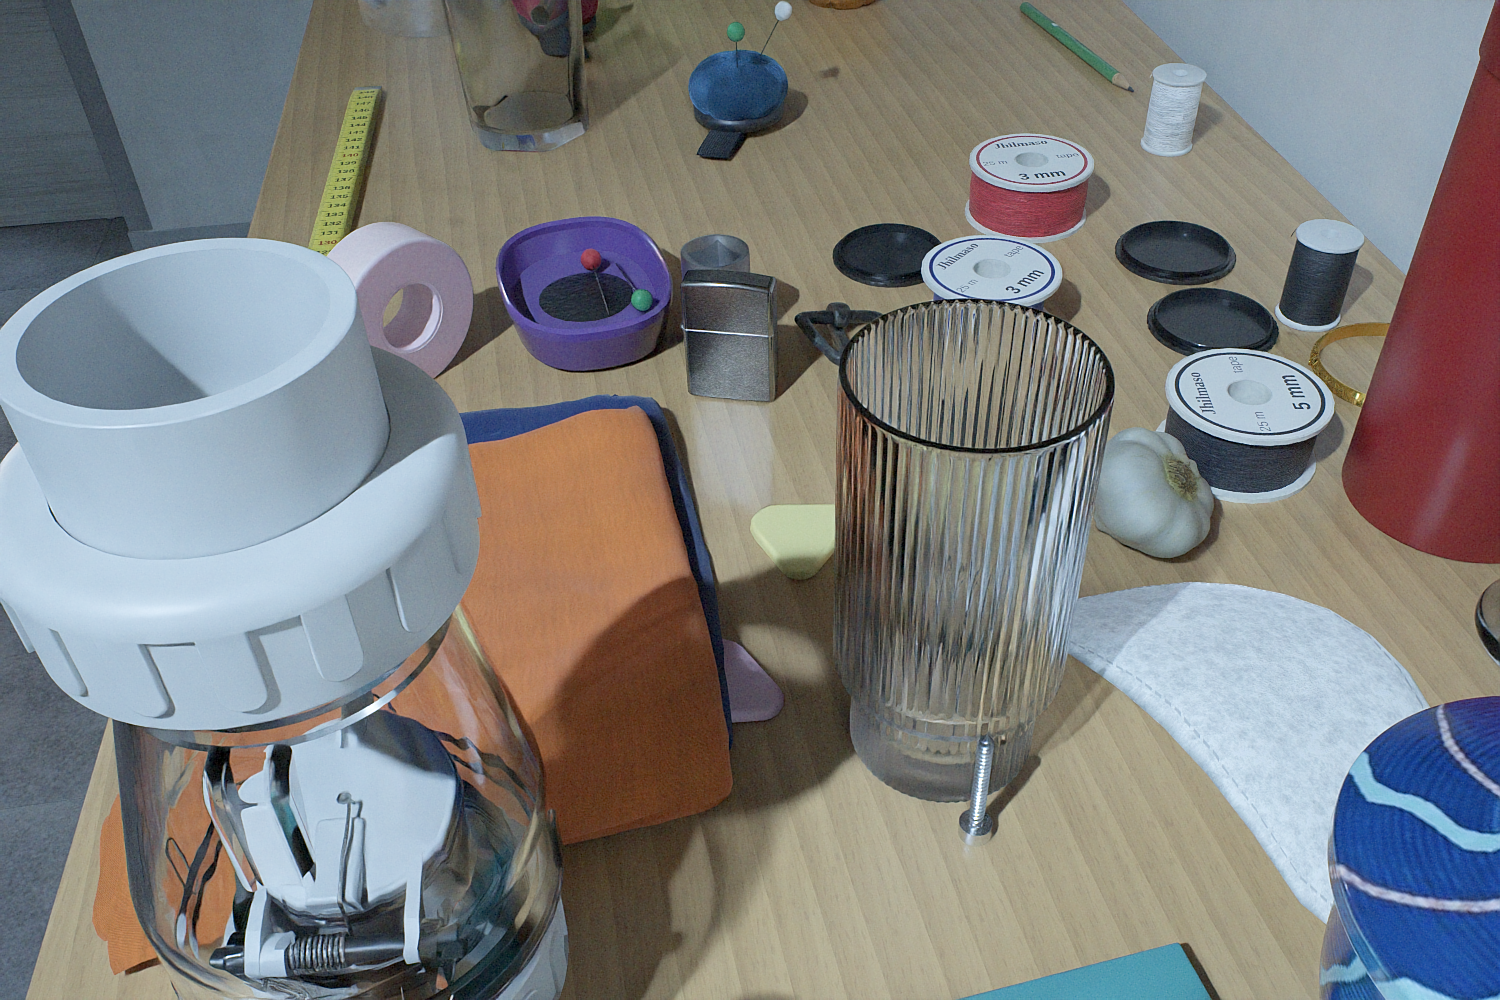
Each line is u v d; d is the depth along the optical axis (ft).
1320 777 1.280
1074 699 1.439
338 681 0.719
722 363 1.840
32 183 8.410
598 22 3.005
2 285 8.022
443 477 0.743
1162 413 1.829
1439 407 1.495
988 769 1.238
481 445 1.689
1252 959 1.201
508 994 1.001
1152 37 2.851
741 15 3.016
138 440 0.637
